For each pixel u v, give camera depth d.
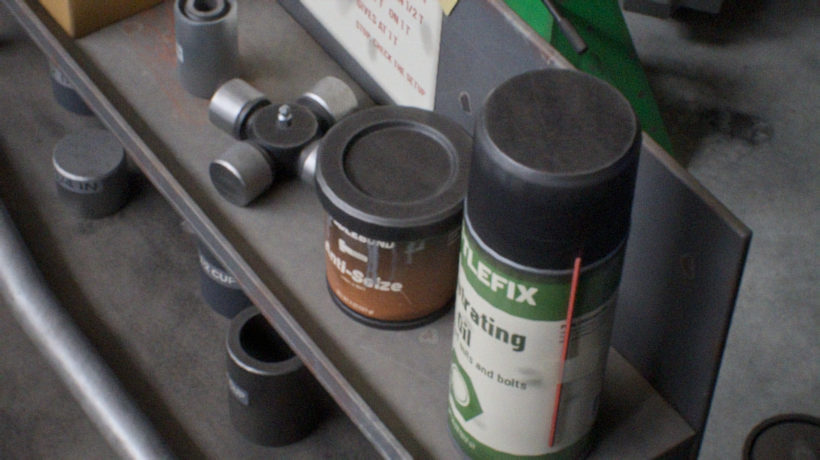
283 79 1.044
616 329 0.924
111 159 1.188
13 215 1.202
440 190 0.888
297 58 1.056
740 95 2.551
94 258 1.181
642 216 0.863
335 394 0.907
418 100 0.994
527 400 0.832
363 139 0.908
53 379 1.119
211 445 1.093
